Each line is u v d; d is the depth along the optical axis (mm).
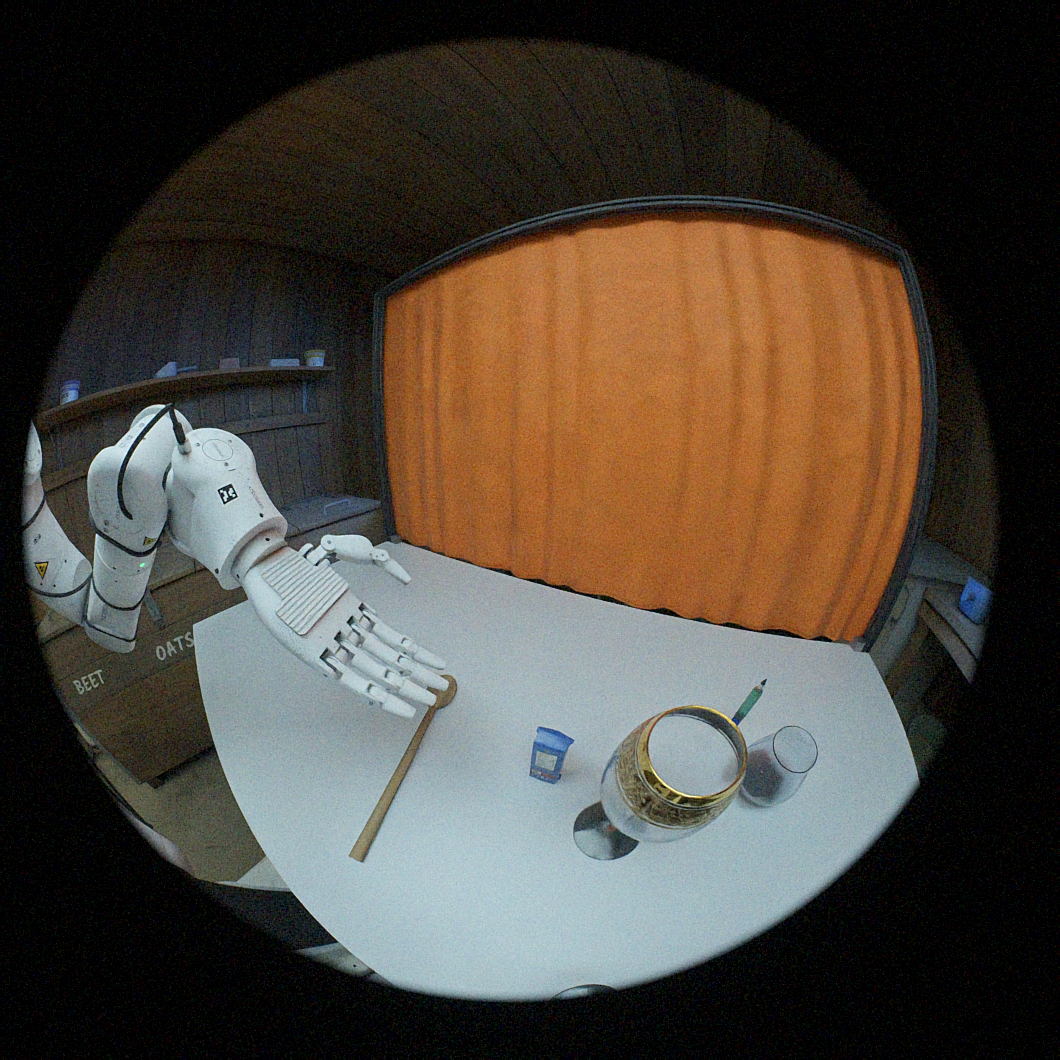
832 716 188
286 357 1115
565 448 597
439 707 350
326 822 152
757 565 438
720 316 342
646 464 514
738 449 410
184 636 490
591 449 562
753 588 448
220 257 509
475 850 157
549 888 111
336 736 278
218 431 147
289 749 232
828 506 329
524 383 591
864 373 201
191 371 670
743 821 124
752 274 270
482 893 106
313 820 148
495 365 624
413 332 724
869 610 271
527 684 408
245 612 503
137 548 94
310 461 1417
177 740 334
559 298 489
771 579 417
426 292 646
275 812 135
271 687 326
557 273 469
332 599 186
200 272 462
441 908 83
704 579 497
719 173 348
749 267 266
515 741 306
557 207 881
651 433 490
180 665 452
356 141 286
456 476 781
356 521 1150
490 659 464
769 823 102
